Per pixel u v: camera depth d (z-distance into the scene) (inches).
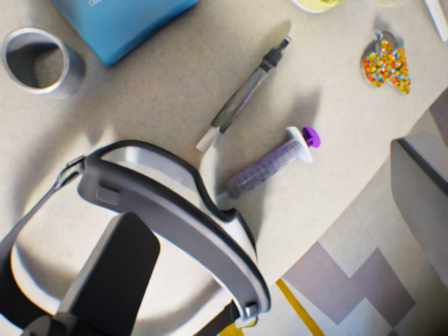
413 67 8.72
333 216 8.98
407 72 8.69
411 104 9.02
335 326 60.46
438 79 9.15
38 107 6.03
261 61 7.27
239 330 11.89
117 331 2.30
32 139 6.14
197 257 4.89
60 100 6.15
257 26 7.03
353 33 7.82
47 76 5.82
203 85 7.02
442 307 71.89
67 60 5.01
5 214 6.30
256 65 7.26
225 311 7.72
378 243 57.98
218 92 7.15
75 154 6.52
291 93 7.68
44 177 6.40
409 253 62.33
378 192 54.58
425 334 72.49
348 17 7.66
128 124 6.73
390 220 57.54
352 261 56.73
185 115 7.06
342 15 7.60
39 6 5.59
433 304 70.41
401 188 1.98
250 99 7.41
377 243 57.88
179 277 7.96
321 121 8.12
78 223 6.87
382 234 57.73
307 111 7.93
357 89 8.25
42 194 6.47
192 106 7.06
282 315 54.64
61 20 5.76
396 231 59.00
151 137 6.95
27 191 6.35
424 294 68.20
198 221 4.72
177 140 7.14
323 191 8.65
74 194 6.70
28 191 6.35
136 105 6.69
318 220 8.84
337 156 8.53
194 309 8.34
